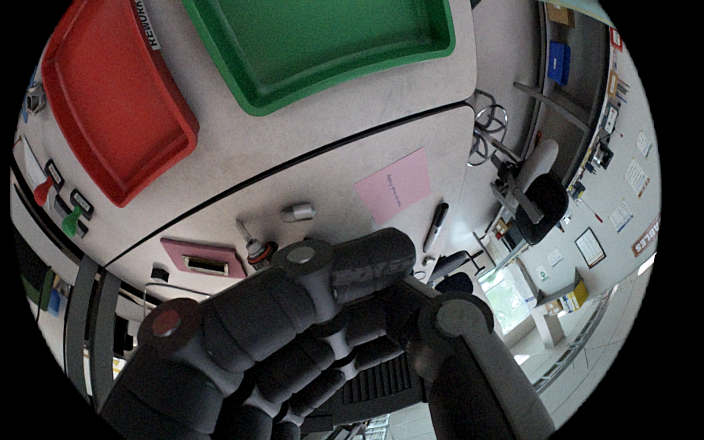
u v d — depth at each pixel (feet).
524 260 6.119
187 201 0.466
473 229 8.361
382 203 0.655
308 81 0.303
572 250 2.910
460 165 0.614
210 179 0.441
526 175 1.947
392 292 0.164
